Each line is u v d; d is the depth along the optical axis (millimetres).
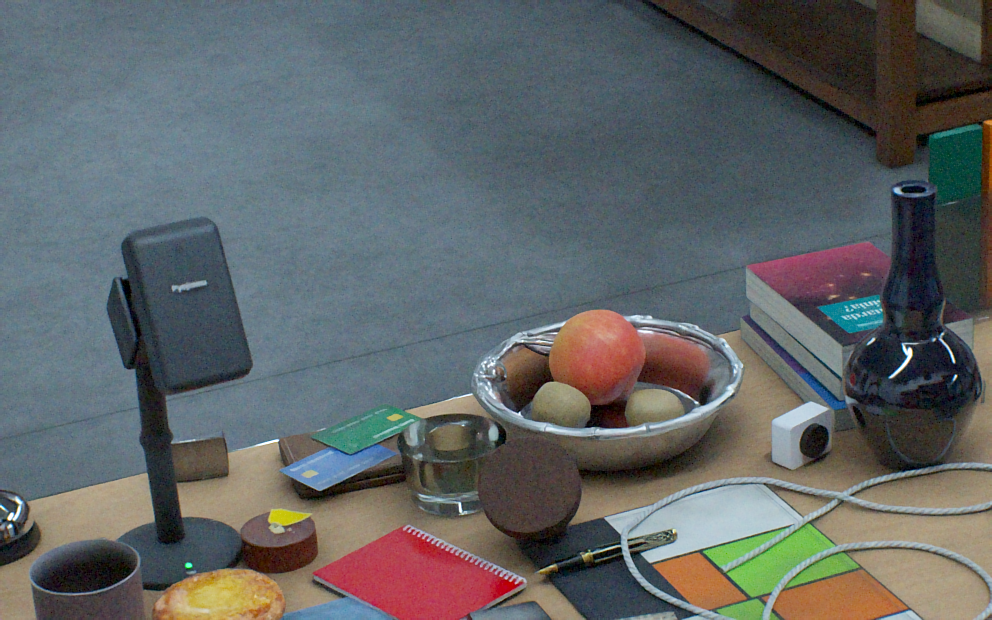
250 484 2188
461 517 2113
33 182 5400
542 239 4956
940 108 5183
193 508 2155
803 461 2158
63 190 5347
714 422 2240
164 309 1834
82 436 4308
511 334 4572
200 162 5447
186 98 5823
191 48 6147
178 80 5940
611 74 5797
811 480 2134
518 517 2004
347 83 5850
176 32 6267
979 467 2131
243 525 2073
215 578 1980
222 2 6466
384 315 4679
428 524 2106
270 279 4860
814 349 2245
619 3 6264
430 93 5754
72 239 5100
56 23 6391
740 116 5503
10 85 5980
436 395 4368
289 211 5166
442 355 4510
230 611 1937
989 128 2341
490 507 2010
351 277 4845
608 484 2149
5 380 4525
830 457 2169
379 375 4452
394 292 4770
